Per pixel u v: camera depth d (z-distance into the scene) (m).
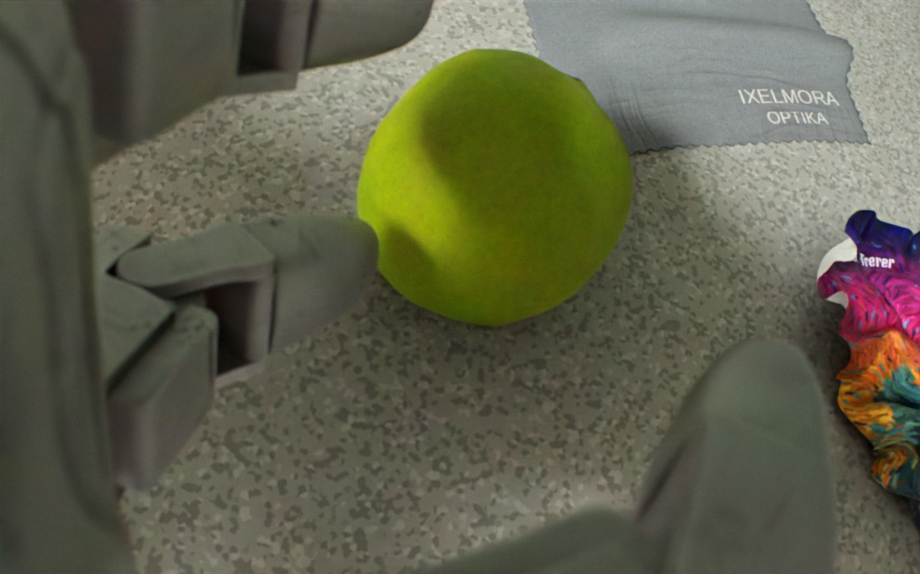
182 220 0.200
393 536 0.173
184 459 0.171
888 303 0.231
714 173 0.250
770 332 0.224
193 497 0.167
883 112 0.290
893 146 0.281
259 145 0.217
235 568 0.162
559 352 0.205
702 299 0.224
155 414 0.095
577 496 0.187
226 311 0.129
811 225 0.249
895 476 0.203
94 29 0.064
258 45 0.101
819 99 0.282
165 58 0.070
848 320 0.223
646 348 0.212
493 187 0.154
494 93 0.157
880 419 0.207
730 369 0.082
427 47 0.249
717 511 0.058
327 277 0.133
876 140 0.280
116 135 0.070
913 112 0.296
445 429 0.188
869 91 0.295
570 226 0.158
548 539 0.056
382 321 0.199
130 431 0.093
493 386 0.197
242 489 0.171
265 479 0.173
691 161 0.250
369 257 0.144
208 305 0.132
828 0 0.322
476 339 0.202
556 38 0.264
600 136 0.161
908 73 0.310
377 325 0.198
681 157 0.250
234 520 0.167
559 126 0.156
